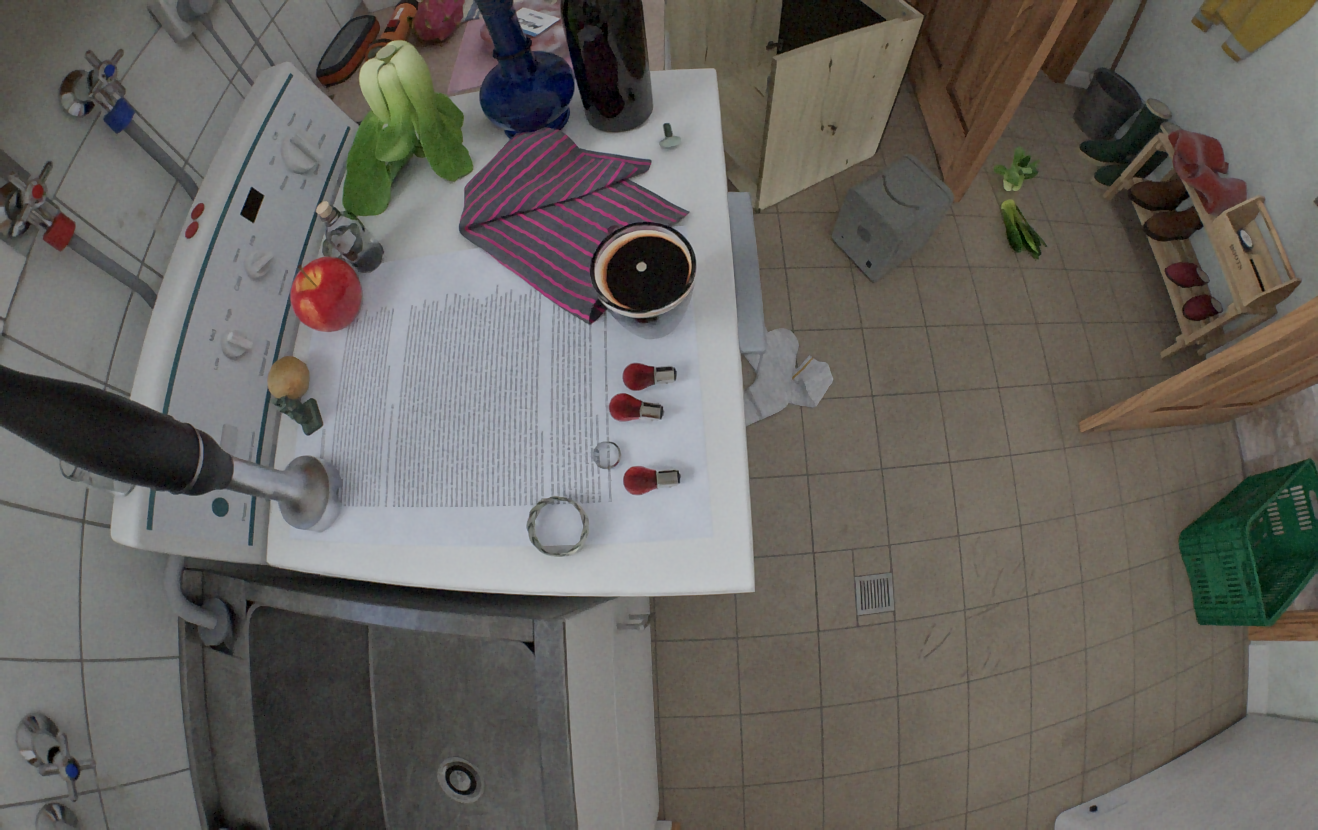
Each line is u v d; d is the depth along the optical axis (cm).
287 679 47.4
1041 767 103.4
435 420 45.7
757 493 134.0
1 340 20.8
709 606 124.4
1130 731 103.5
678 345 47.8
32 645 18.9
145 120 37.0
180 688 37.1
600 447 44.8
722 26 159.1
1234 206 107.8
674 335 48.2
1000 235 160.6
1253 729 84.1
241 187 43.9
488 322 49.0
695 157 55.4
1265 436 132.6
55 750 15.0
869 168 169.7
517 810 57.8
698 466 44.1
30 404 13.8
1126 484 130.6
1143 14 142.8
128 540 28.5
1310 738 60.3
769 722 113.7
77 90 24.7
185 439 25.7
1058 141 177.6
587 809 44.6
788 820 103.6
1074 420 138.3
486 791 58.6
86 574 28.5
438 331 48.7
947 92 155.4
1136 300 152.4
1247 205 105.0
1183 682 106.4
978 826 98.8
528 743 61.7
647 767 90.2
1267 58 90.6
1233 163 119.5
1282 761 60.5
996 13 115.8
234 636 43.1
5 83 16.1
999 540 127.5
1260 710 91.7
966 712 111.7
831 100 130.2
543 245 51.5
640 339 48.1
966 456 135.8
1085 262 157.4
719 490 43.4
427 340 48.4
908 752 108.9
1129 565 122.1
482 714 63.0
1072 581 122.0
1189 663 108.4
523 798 58.5
